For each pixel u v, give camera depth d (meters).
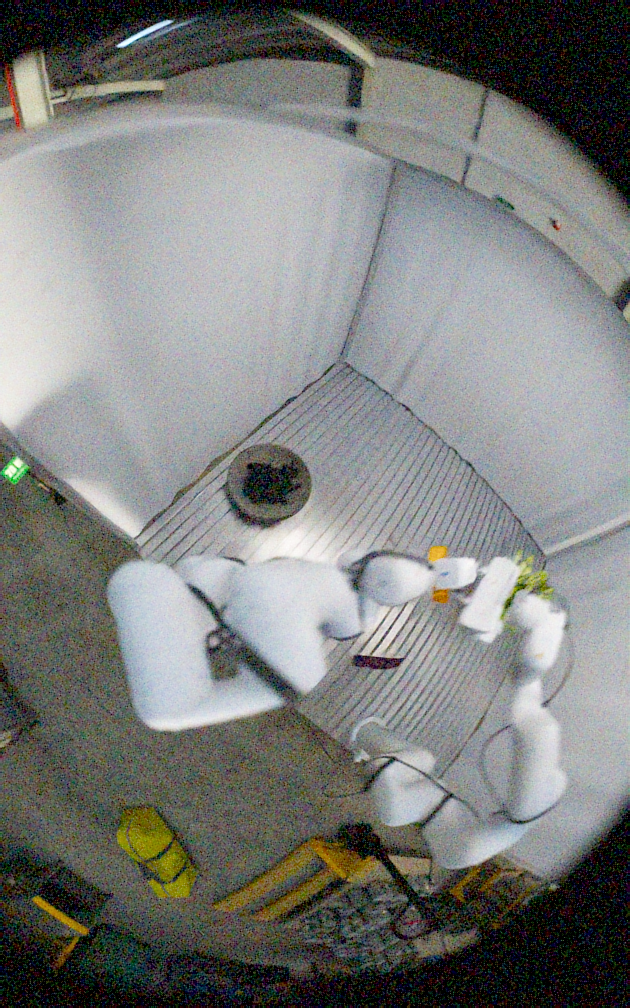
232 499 0.926
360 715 0.667
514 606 0.339
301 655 0.225
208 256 0.362
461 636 0.733
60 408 0.383
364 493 0.932
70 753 1.234
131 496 0.725
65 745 1.255
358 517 0.900
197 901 0.666
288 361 0.846
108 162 0.136
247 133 0.170
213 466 1.994
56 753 1.219
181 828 1.049
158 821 1.005
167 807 1.123
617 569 0.335
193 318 0.463
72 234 0.197
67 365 0.338
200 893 0.723
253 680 0.225
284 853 0.940
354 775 1.196
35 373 0.306
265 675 0.215
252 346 0.650
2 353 0.245
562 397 0.455
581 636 0.388
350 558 0.449
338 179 0.324
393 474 0.973
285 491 0.894
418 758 0.378
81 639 1.554
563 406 0.466
